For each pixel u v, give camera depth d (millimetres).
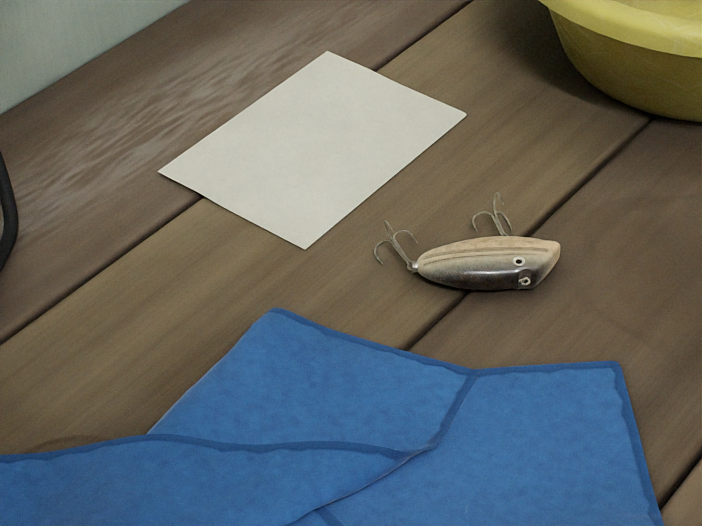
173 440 526
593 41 673
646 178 665
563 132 690
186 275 611
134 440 528
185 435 530
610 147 682
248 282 608
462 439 541
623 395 560
